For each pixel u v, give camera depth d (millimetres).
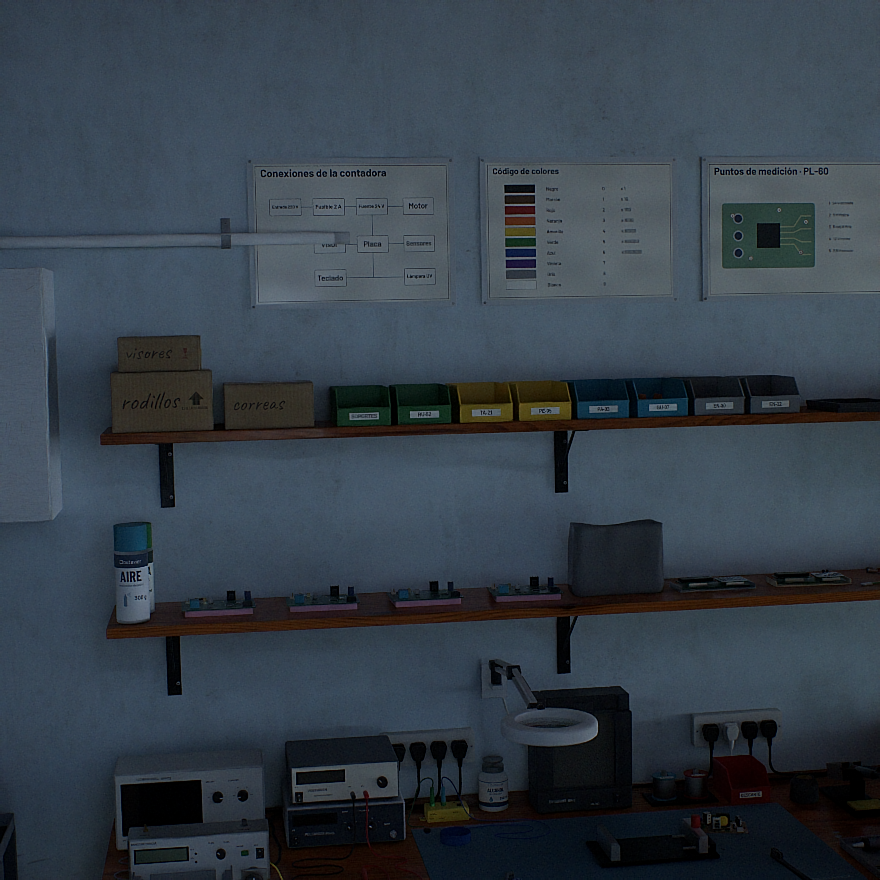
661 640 3374
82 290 3123
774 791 3297
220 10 3122
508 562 3306
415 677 3294
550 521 3314
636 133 3276
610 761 3189
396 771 3002
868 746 3470
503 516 3297
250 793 3014
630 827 3080
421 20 3187
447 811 3143
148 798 2983
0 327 2892
